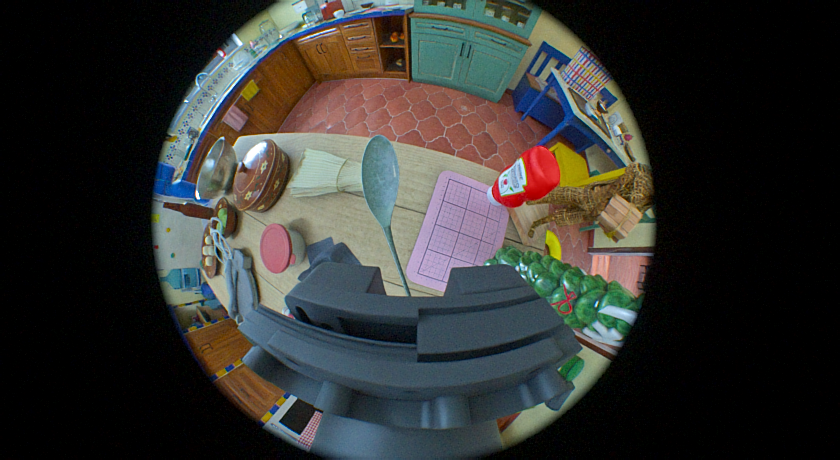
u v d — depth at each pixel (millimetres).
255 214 314
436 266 267
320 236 292
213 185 242
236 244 306
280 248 227
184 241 462
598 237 831
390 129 1272
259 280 284
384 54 1097
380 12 527
